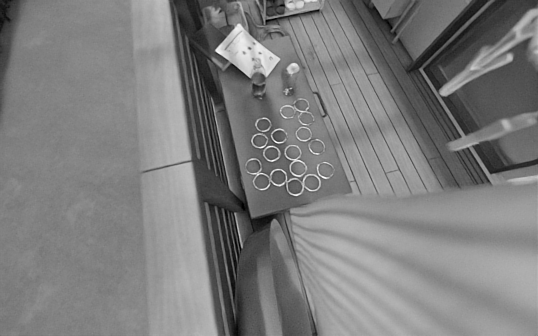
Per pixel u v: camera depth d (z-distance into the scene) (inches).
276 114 37.19
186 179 12.76
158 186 12.66
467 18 49.31
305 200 32.04
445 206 1.97
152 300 10.68
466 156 56.35
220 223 29.68
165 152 13.39
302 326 42.07
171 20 17.50
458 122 58.87
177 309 10.52
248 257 28.26
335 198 5.02
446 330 2.43
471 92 55.41
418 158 56.51
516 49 44.00
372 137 58.91
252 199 32.30
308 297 46.51
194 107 31.21
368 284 4.23
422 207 2.28
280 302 45.20
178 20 35.73
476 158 55.98
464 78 8.59
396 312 3.48
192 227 11.82
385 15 65.76
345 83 65.22
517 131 48.10
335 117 61.34
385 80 65.19
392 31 70.51
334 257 5.81
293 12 73.19
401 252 2.94
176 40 17.36
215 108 63.48
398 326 3.52
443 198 1.97
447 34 53.14
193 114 29.42
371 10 75.43
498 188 3.84
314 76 66.43
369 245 3.86
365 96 63.46
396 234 2.96
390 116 60.97
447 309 2.31
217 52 37.97
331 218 5.53
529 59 42.48
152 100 14.74
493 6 45.78
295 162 34.11
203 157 28.96
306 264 11.90
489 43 48.09
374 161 56.55
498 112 50.74
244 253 29.68
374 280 3.96
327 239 6.09
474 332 2.01
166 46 16.39
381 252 3.50
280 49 42.15
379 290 3.86
